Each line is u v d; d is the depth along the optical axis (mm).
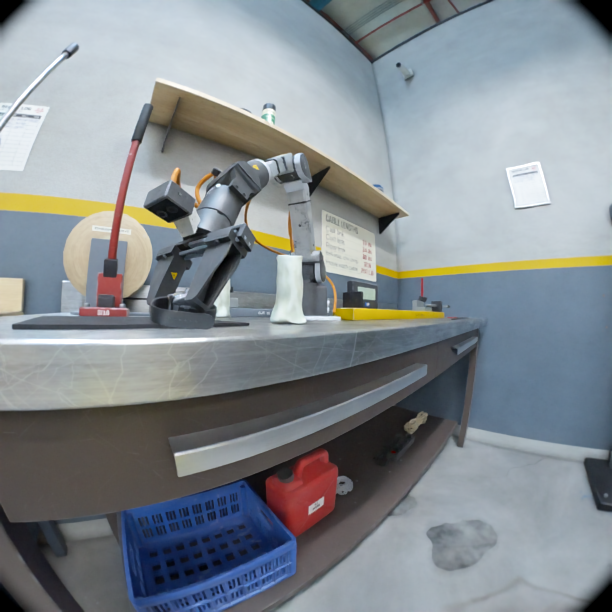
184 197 219
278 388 265
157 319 204
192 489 189
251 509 600
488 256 1294
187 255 287
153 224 709
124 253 507
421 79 1504
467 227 1399
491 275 1282
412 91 1599
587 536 278
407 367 492
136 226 534
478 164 1278
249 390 240
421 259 1694
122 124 582
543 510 521
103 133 543
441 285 1568
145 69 584
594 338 748
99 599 243
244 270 957
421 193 1665
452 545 541
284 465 959
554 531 393
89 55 413
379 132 1804
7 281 378
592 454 634
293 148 915
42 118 377
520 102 923
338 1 2030
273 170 414
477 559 441
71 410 127
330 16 2384
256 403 245
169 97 553
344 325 369
